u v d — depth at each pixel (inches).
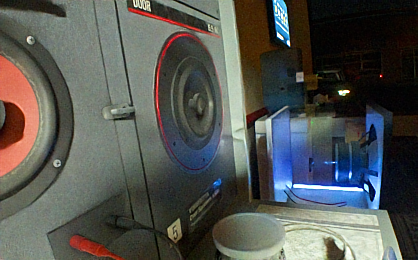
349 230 17.33
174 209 15.19
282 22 102.80
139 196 12.48
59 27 8.71
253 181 71.85
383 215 18.47
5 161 7.37
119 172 11.35
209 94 19.07
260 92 78.93
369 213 19.20
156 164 13.66
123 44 11.51
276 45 104.13
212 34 19.86
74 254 9.15
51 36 8.46
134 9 12.03
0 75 7.26
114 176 11.09
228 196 22.89
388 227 16.83
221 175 21.48
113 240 11.01
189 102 17.46
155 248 13.58
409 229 64.54
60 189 8.86
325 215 19.97
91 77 10.02
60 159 8.74
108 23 10.70
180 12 15.71
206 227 18.98
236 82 22.43
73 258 9.11
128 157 11.81
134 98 12.17
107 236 10.57
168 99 14.56
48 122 8.18
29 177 7.61
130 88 11.93
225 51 22.22
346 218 18.93
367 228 17.08
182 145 15.89
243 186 24.72
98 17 10.21
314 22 160.62
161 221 14.06
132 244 12.03
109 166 10.84
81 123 9.63
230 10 21.00
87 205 9.86
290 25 146.92
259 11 80.72
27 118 7.98
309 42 163.91
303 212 21.10
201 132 18.06
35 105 8.09
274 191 33.56
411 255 54.35
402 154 125.19
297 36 166.91
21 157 7.71
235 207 24.31
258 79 77.01
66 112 8.94
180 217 15.78
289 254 16.12
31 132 8.03
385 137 25.04
